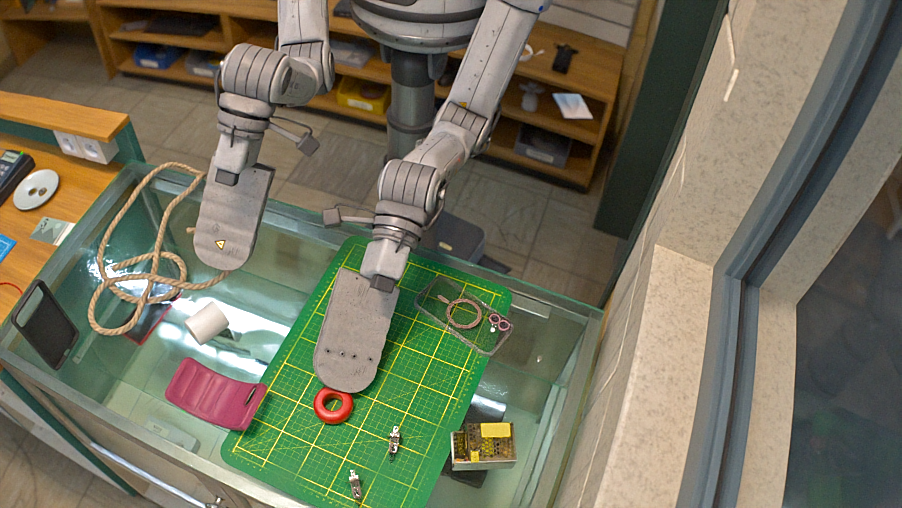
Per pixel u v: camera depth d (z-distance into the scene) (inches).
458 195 94.38
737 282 27.31
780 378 27.06
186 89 111.92
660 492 24.53
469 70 40.90
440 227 78.72
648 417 26.45
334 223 33.06
